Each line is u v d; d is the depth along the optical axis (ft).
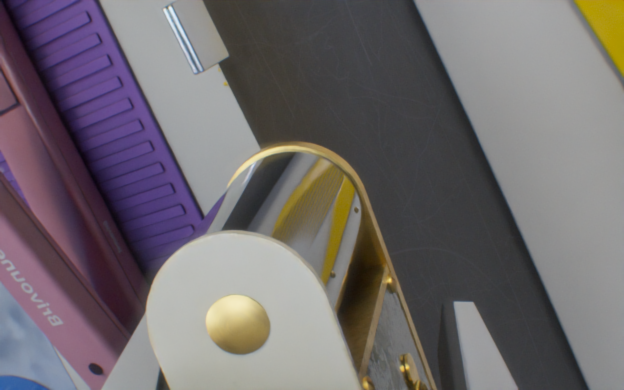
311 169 0.705
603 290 1.704
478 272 1.622
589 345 1.754
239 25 1.343
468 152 1.679
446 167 1.622
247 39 1.348
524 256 1.736
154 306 0.586
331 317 0.577
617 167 1.612
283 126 1.362
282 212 0.618
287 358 0.585
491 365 0.626
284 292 0.576
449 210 1.601
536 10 1.570
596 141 1.611
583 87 1.586
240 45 1.336
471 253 1.620
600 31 1.516
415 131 1.582
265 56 1.367
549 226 1.702
